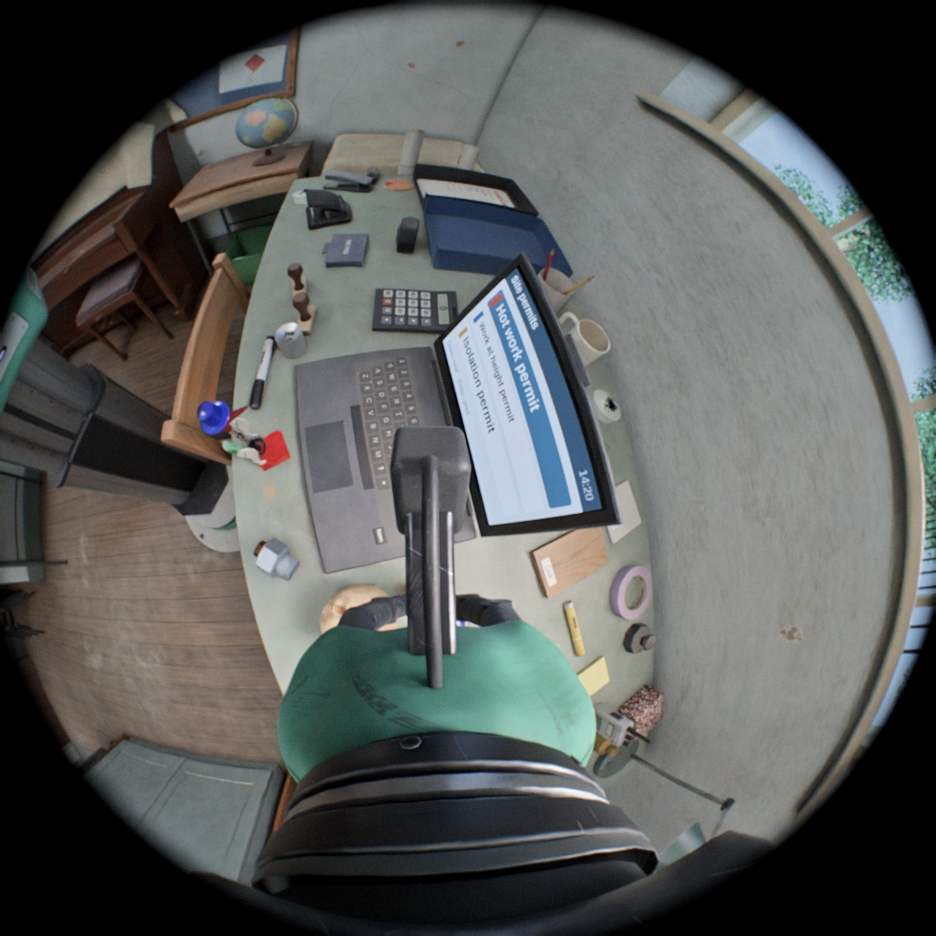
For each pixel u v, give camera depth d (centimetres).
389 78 33.4
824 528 19.3
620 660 47.7
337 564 35.6
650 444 54.9
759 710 22.9
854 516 14.0
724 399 35.9
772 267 18.3
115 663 51.0
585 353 46.7
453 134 73.9
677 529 49.9
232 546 87.9
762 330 25.0
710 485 41.5
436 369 43.6
